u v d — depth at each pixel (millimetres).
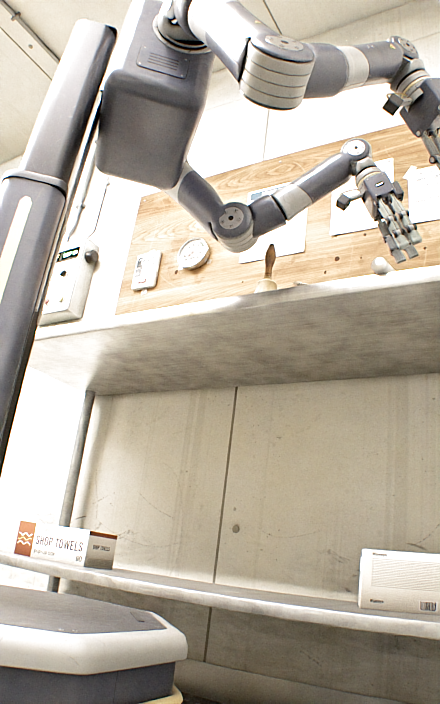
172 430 1662
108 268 2115
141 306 1917
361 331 1142
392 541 1224
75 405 1920
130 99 915
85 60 965
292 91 700
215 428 1586
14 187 826
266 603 886
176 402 1694
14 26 2122
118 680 568
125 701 575
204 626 1373
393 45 828
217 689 1286
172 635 661
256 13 1984
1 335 750
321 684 1178
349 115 1784
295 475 1408
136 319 1251
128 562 1564
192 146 2145
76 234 2321
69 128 907
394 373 1346
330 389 1449
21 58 2285
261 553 1373
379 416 1353
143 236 2059
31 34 2134
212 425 1596
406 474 1266
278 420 1493
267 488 1434
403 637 1133
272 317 1131
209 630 1362
